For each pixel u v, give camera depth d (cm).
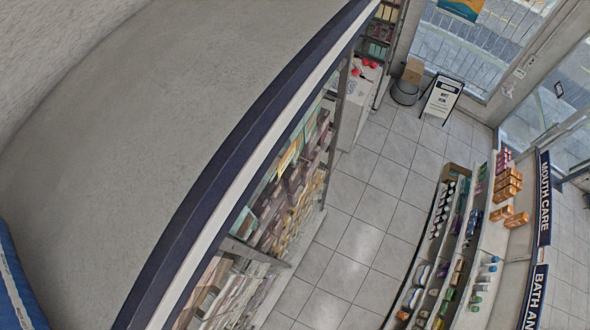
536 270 85.0
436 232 214.4
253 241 72.7
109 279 16.9
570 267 183.2
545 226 92.1
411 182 255.4
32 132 26.6
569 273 180.1
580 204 220.1
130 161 22.6
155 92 27.1
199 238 22.4
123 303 15.9
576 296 165.0
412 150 273.2
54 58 29.5
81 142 24.4
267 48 29.3
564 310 161.0
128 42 34.7
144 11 41.0
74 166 22.7
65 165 22.9
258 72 27.2
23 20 21.2
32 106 28.9
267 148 29.0
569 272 180.6
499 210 122.5
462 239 152.5
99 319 14.9
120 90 28.2
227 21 33.6
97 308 15.4
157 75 28.7
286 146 66.3
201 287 53.4
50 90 31.5
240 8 35.5
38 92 29.1
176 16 36.9
